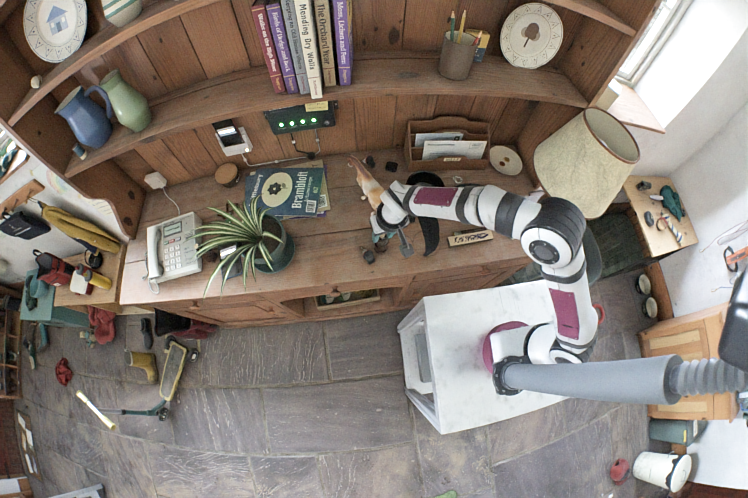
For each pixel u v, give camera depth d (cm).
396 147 95.1
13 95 19.4
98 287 109.1
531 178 92.6
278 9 33.2
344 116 78.0
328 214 85.0
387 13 48.7
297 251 80.2
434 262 80.2
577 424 132.6
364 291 150.6
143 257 77.3
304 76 46.8
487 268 98.7
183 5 25.5
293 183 86.2
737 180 75.7
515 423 135.4
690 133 89.4
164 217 83.4
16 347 112.7
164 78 49.3
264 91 51.5
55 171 41.3
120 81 36.4
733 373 8.3
